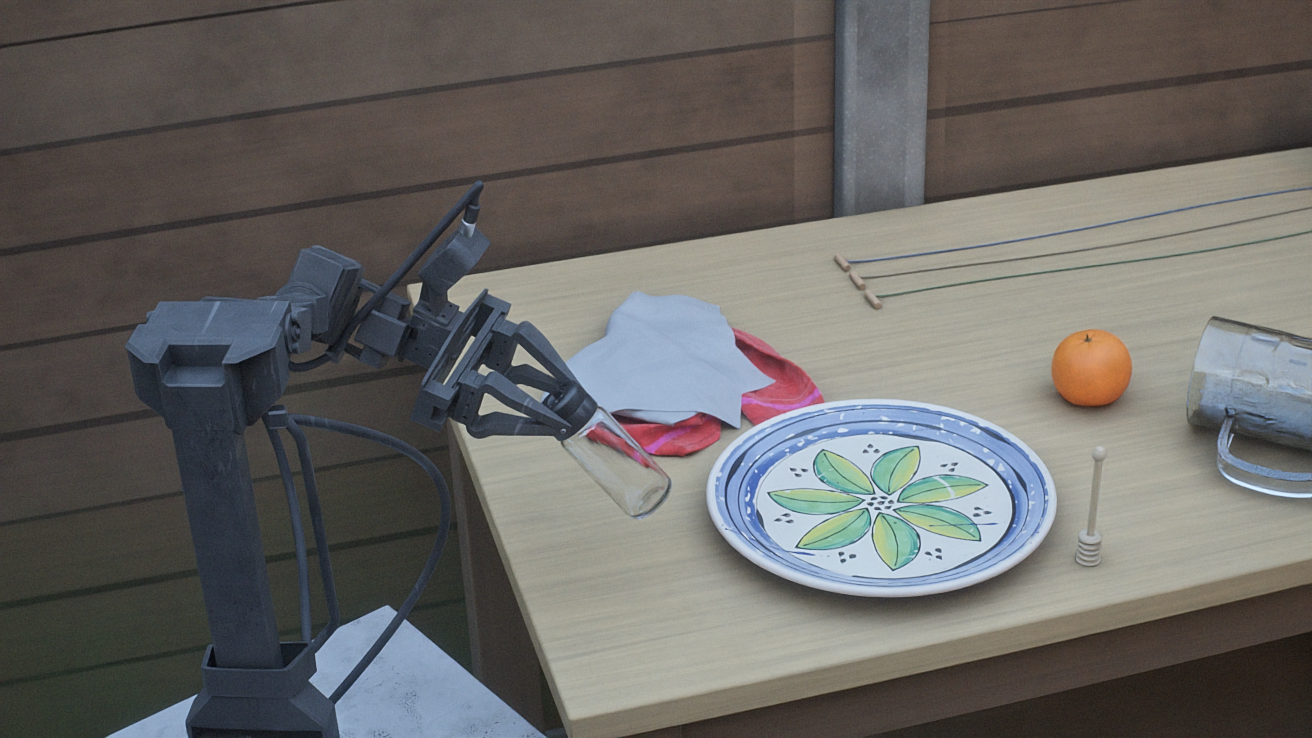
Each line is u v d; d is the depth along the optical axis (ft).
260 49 6.392
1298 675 8.102
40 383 6.736
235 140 6.518
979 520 5.387
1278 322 6.394
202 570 4.124
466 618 7.727
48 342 6.672
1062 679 5.370
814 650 4.975
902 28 6.896
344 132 6.615
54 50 6.194
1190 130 7.577
